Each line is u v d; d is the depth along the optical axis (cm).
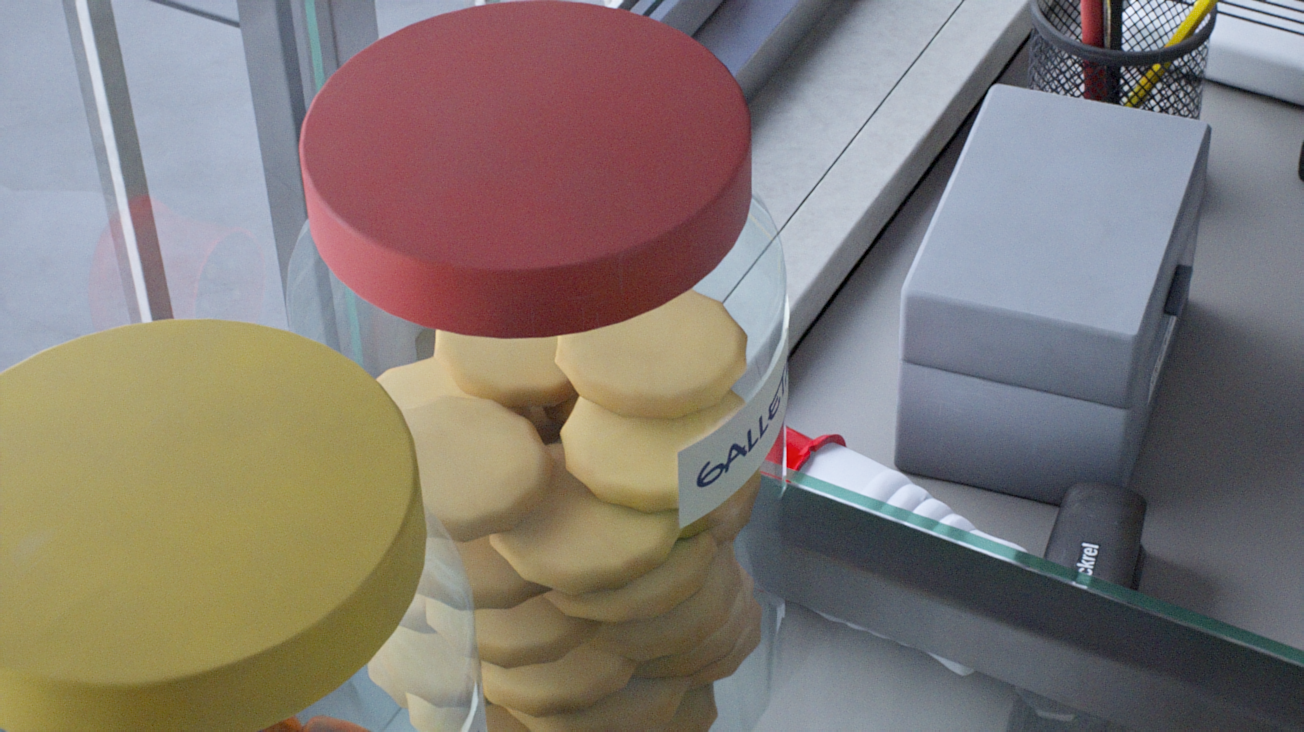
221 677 51.0
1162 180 108.1
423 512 55.6
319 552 53.1
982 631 78.2
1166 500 108.4
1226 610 103.8
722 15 126.5
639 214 60.8
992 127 111.1
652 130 63.2
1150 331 103.7
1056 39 116.0
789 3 127.0
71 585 52.7
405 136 63.3
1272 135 126.1
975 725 99.9
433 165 62.4
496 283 59.7
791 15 126.7
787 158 122.1
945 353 104.8
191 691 51.0
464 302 60.2
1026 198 107.5
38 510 54.3
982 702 100.7
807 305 115.6
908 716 100.3
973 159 109.5
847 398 113.4
